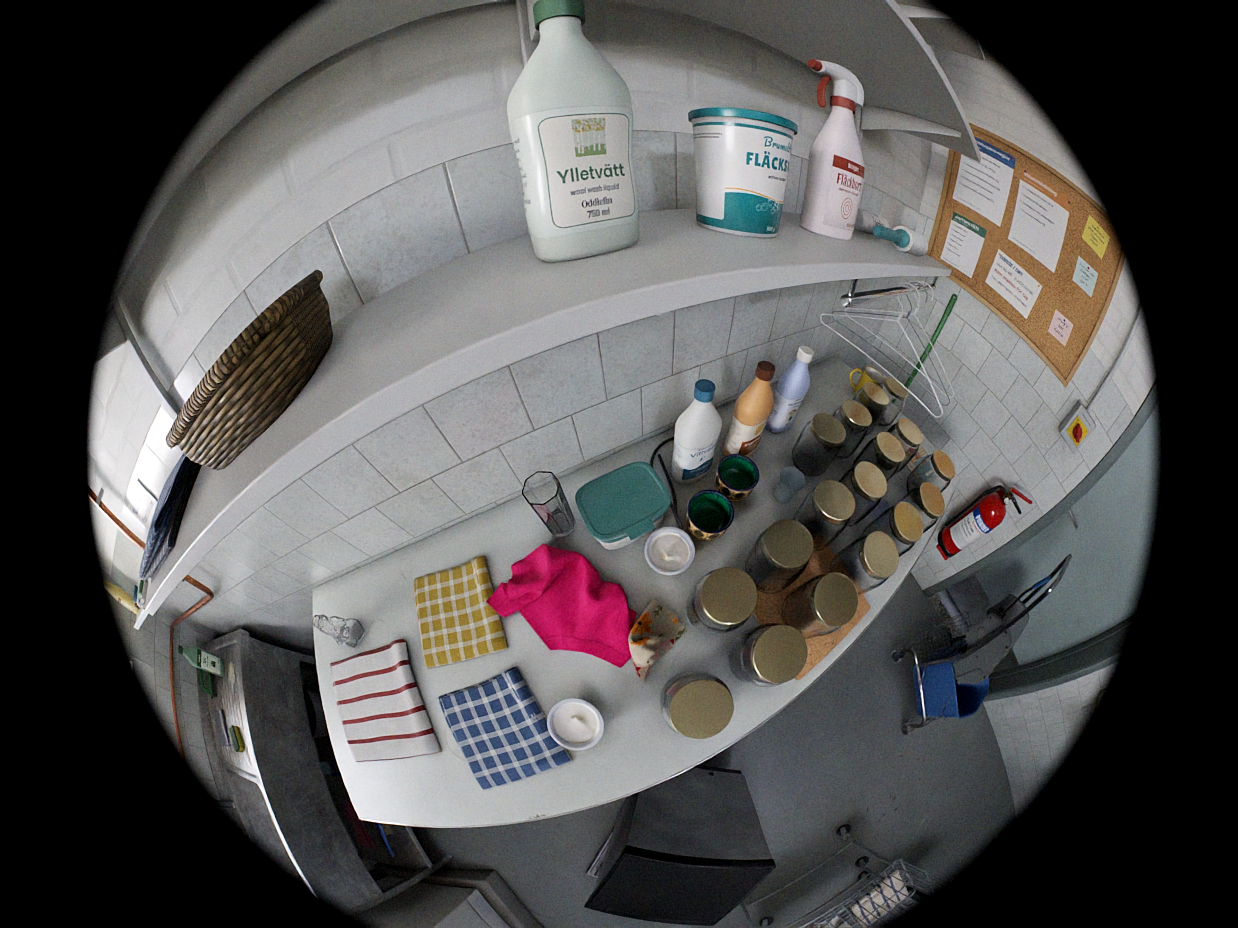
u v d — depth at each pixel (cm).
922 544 47.8
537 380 48.0
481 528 61.3
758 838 31.1
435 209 23.1
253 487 9.2
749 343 66.2
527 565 54.5
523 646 46.0
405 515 52.8
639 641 43.6
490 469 56.6
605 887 21.1
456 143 18.6
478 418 47.3
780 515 58.3
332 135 9.2
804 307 65.6
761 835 32.2
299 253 16.0
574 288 16.1
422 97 12.1
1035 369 33.4
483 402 45.7
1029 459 42.6
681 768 31.1
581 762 32.6
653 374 59.6
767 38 11.7
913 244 29.8
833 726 79.0
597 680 42.2
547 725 34.3
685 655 44.0
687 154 29.5
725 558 54.2
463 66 11.1
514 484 63.1
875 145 31.7
